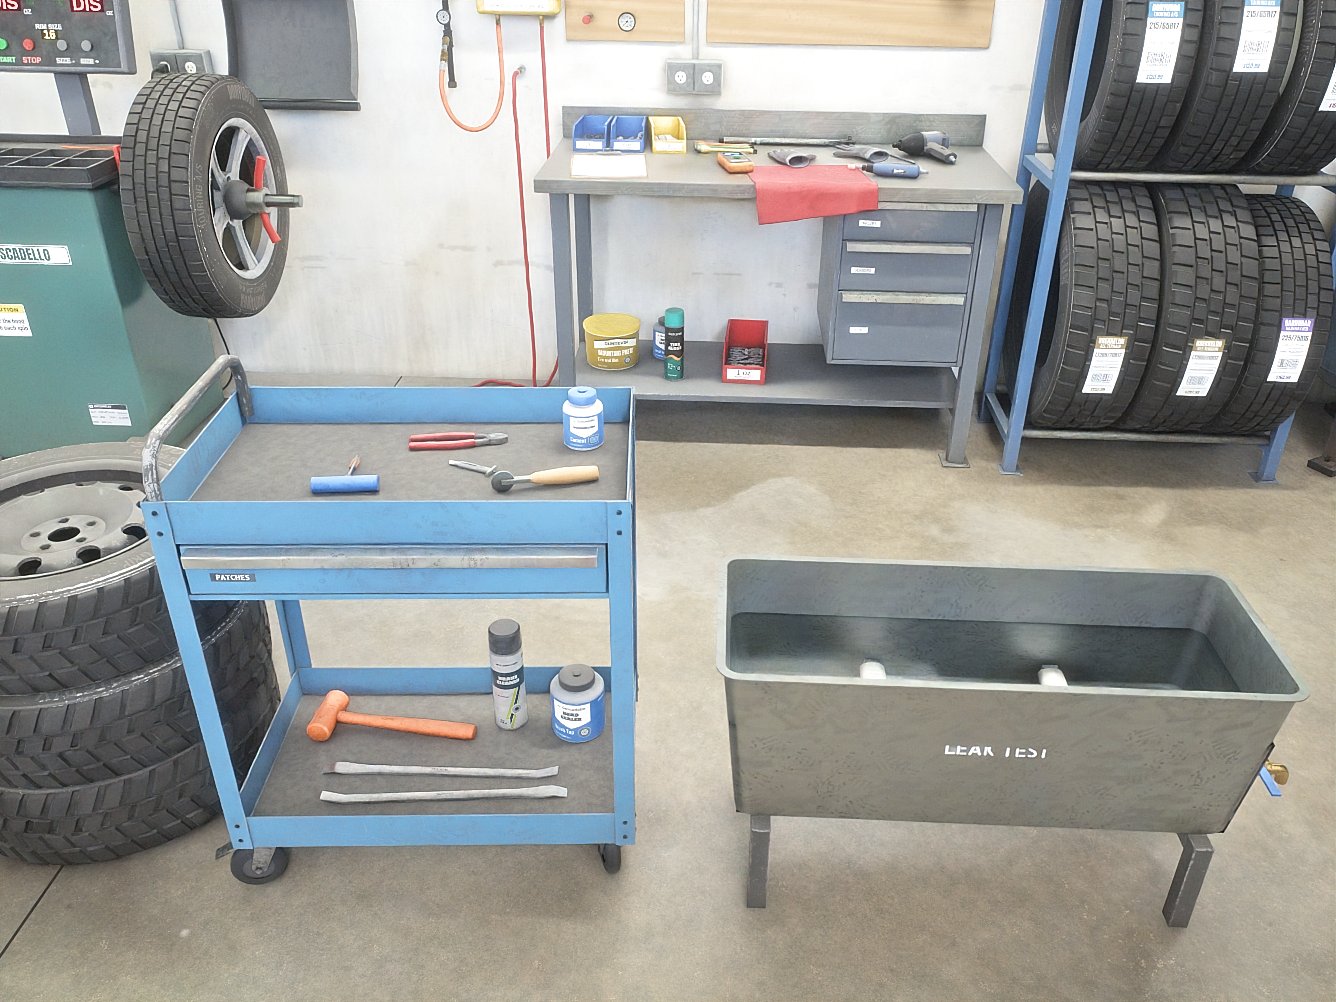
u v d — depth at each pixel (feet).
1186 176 9.972
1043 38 10.569
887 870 6.799
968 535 10.354
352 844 6.376
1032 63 11.450
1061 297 10.227
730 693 5.788
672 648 8.759
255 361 13.556
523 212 11.942
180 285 10.081
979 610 6.735
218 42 11.718
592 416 6.134
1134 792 6.038
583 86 11.770
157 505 5.212
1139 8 8.899
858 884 6.701
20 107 12.153
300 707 7.424
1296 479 11.430
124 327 10.473
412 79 11.815
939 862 6.860
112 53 10.591
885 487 11.168
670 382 11.824
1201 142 9.564
